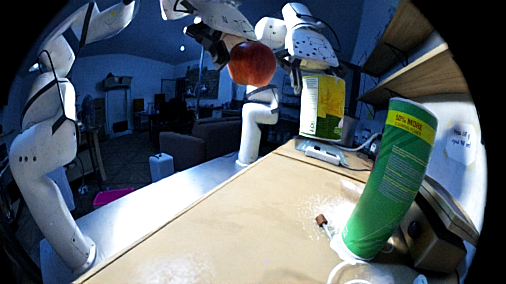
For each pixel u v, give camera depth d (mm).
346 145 829
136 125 4593
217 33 150
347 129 783
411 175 76
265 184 273
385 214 101
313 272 121
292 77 215
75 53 1216
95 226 293
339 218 199
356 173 398
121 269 96
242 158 763
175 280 104
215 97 4503
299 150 528
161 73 4519
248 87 650
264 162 372
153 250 126
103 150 2704
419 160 67
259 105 650
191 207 196
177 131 3177
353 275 111
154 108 4759
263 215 197
